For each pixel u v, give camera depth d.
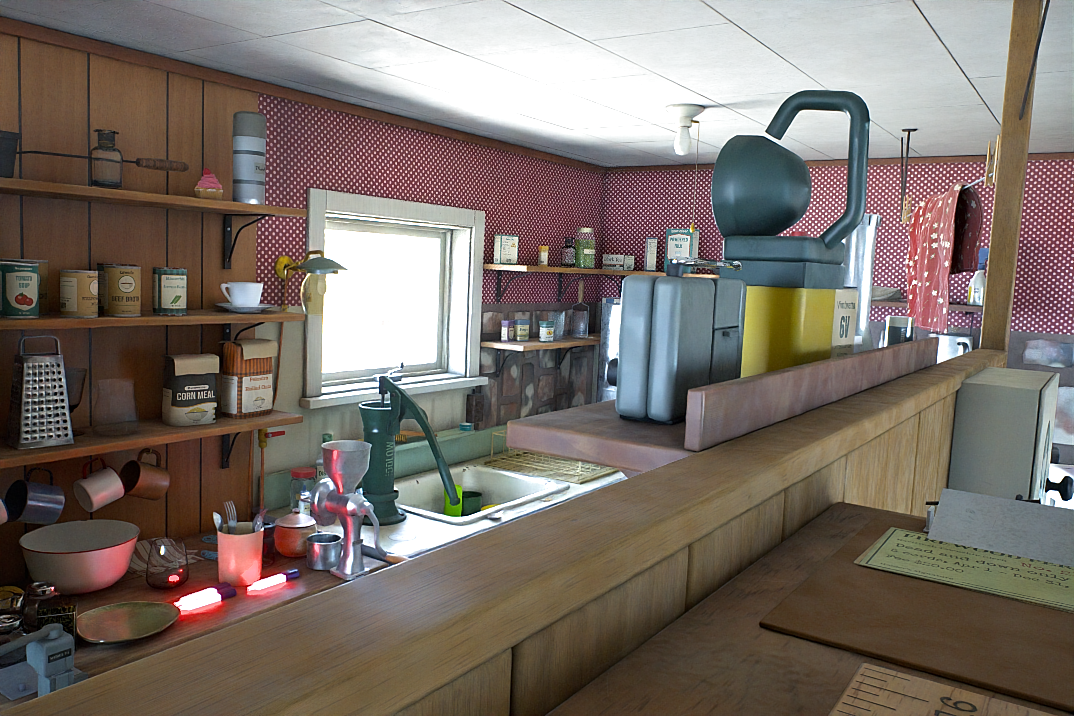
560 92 2.377
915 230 2.237
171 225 2.227
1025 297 3.093
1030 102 1.401
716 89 2.248
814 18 1.603
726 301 0.646
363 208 2.759
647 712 0.295
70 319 1.813
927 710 0.281
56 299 2.004
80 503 1.980
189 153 2.250
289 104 2.499
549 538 0.321
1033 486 0.984
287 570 2.126
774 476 0.467
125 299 1.937
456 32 1.813
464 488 3.156
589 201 3.935
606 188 4.026
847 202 0.763
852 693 0.291
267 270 2.490
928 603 0.401
